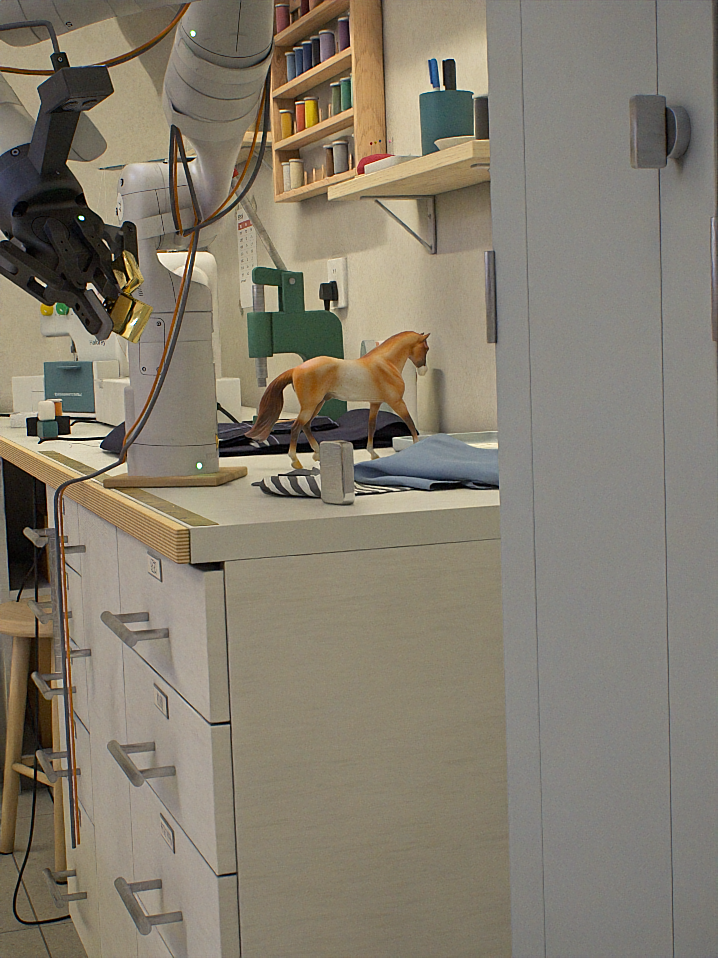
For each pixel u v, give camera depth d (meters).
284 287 2.456
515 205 0.997
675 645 0.839
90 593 1.915
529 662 1.020
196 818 1.401
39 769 3.274
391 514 1.358
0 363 3.591
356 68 2.489
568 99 0.918
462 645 1.389
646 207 0.840
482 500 1.428
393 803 1.379
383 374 1.845
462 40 2.199
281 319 2.458
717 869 0.813
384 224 2.549
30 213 1.282
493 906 1.417
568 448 0.947
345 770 1.363
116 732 1.793
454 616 1.384
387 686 1.369
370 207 2.608
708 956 0.827
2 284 3.579
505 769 1.411
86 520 1.908
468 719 1.396
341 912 1.371
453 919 1.406
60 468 1.960
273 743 1.340
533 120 0.964
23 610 2.779
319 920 1.365
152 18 3.641
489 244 2.155
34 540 2.055
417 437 1.869
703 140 0.782
